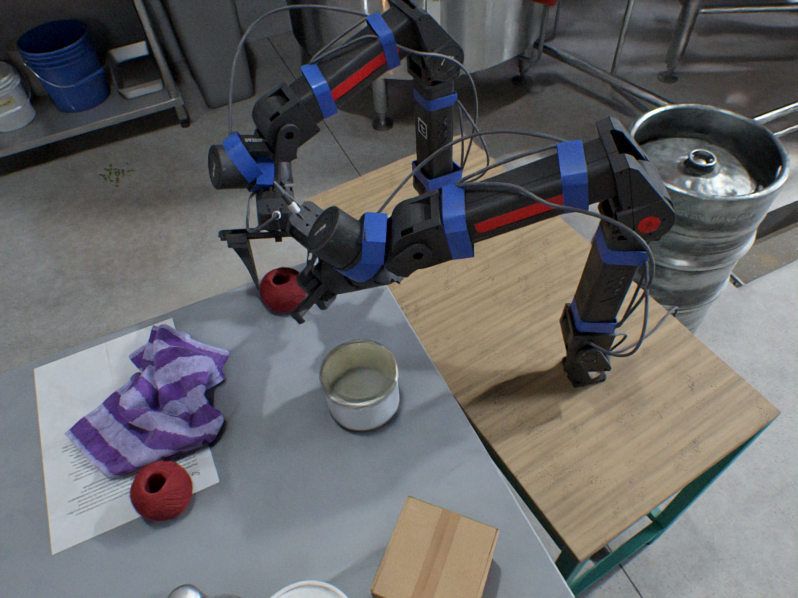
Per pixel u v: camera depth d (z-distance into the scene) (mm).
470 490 741
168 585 686
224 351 881
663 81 2576
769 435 1561
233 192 2246
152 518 709
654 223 634
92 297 1953
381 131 2443
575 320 825
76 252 2085
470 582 579
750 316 1799
